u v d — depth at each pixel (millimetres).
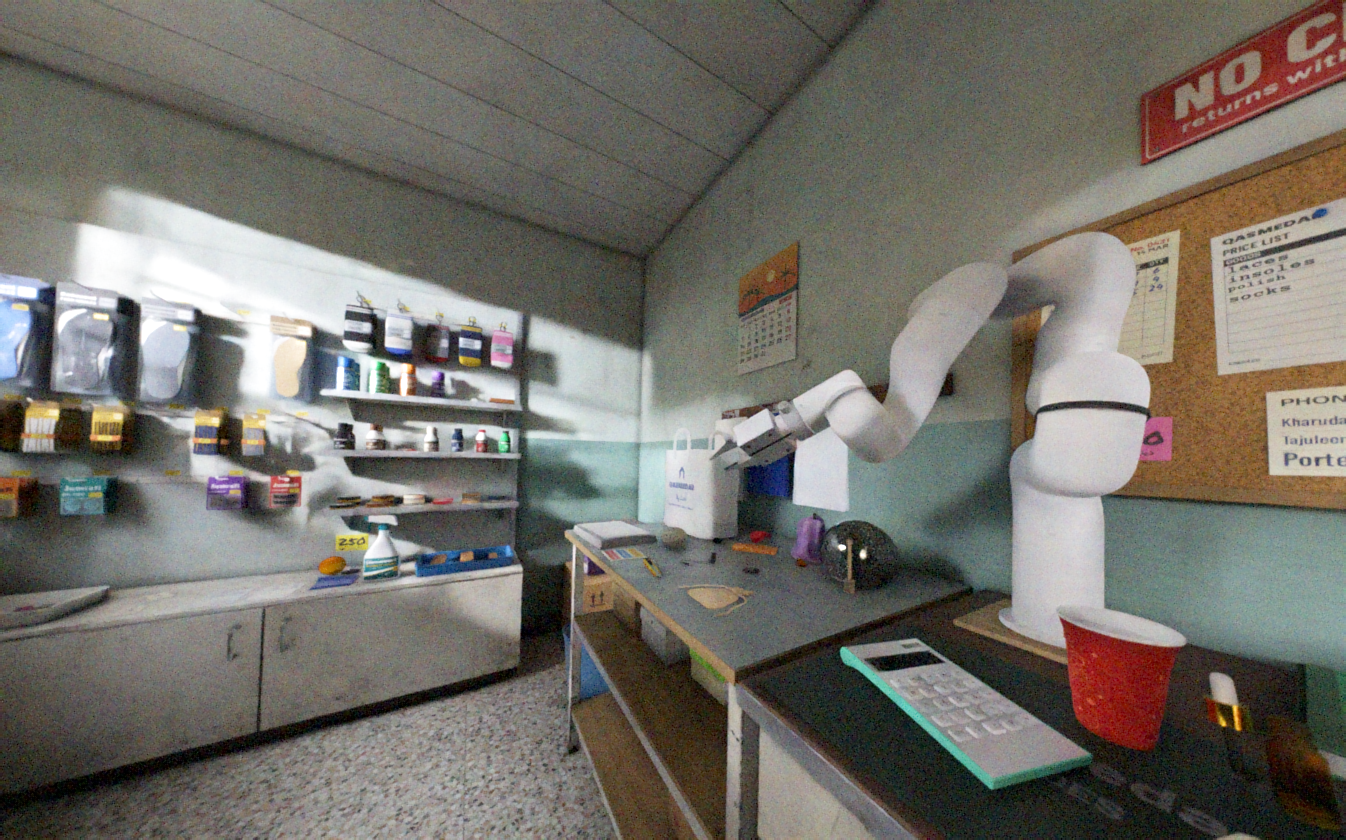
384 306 1616
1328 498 432
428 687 1385
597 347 2127
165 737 1064
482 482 1806
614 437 2177
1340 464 428
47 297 1156
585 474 2088
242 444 1354
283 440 1453
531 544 1940
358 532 1568
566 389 2036
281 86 1242
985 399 742
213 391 1360
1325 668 423
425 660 1380
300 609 1209
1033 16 696
